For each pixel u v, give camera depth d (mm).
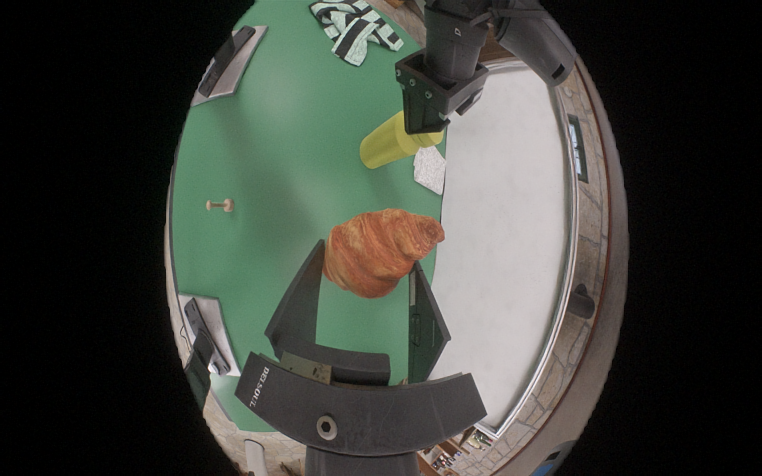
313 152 260
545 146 243
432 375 642
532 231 324
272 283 234
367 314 437
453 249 583
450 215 601
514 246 385
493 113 399
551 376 501
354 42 216
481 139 456
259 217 198
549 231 269
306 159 252
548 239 273
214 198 99
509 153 369
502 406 322
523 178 343
